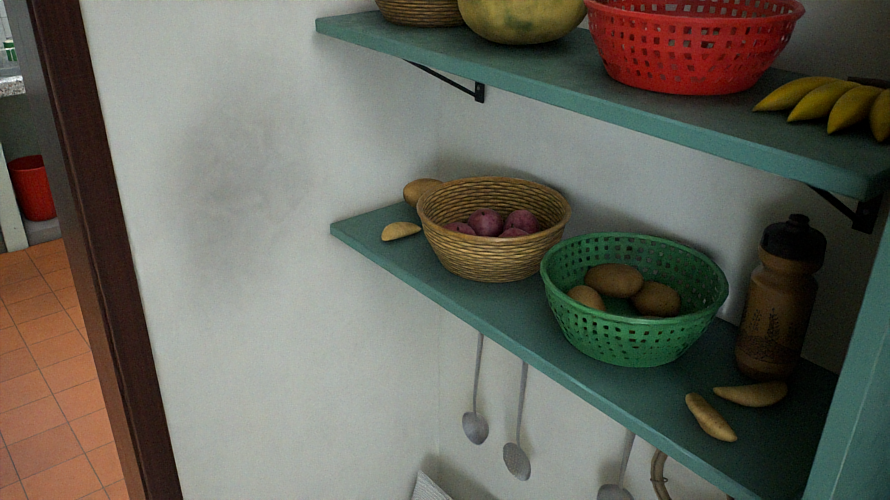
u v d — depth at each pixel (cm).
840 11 82.0
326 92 126.3
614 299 107.8
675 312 99.0
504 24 92.0
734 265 101.9
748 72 75.6
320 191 132.8
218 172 119.1
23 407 271.9
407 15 107.5
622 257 108.3
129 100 106.4
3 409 270.9
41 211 392.7
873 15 79.5
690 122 69.4
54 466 245.4
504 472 161.9
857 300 89.8
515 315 104.9
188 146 114.4
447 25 108.7
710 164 100.3
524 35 93.5
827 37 83.8
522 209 121.5
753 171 95.7
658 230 110.4
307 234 134.4
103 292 112.9
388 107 135.6
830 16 82.9
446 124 142.9
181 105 111.4
